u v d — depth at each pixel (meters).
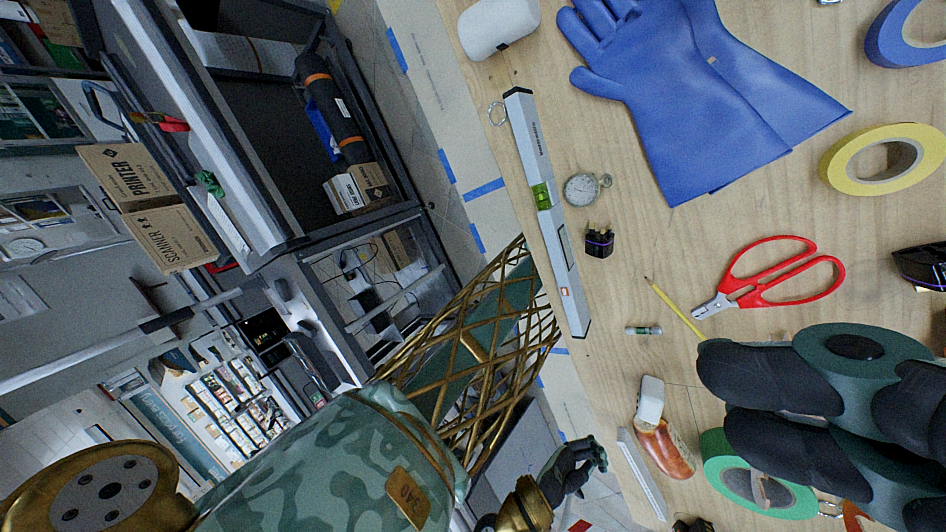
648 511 0.619
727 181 0.286
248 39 1.507
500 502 1.590
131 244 3.167
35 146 2.721
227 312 2.776
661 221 0.350
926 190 0.231
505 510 0.341
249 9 1.227
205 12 1.155
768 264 0.310
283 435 0.328
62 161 2.902
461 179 1.420
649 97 0.291
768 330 0.338
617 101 0.321
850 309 0.289
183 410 8.145
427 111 1.351
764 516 0.458
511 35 0.317
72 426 5.092
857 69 0.224
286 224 0.954
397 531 0.238
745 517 0.480
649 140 0.310
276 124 1.550
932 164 0.213
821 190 0.263
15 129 2.713
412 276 1.828
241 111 1.431
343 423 0.307
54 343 2.690
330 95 1.340
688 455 0.466
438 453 0.318
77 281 2.849
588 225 0.405
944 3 0.193
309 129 1.690
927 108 0.214
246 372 9.191
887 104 0.223
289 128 1.600
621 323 0.446
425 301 1.867
